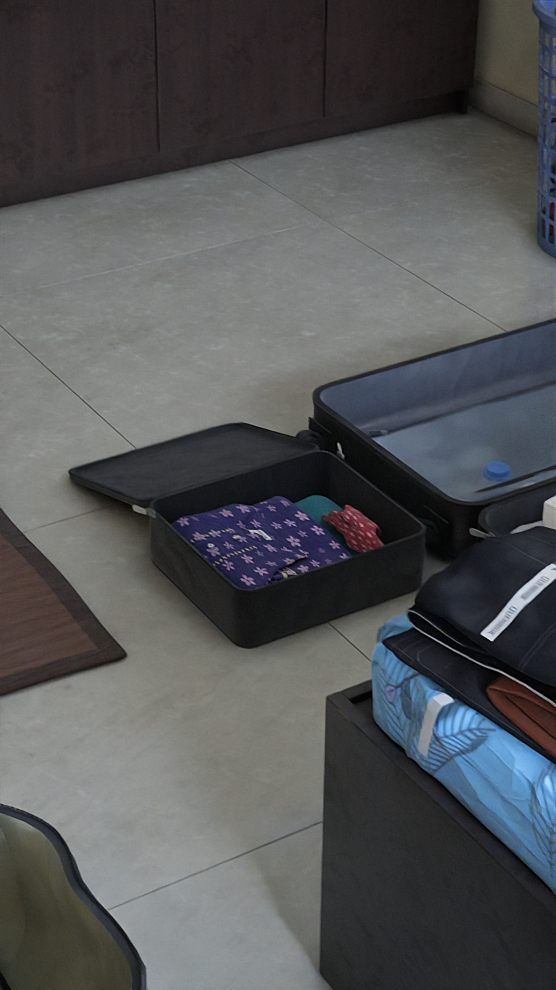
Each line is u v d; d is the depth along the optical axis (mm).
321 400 3139
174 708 2594
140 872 2309
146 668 2675
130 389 3414
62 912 1886
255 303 3735
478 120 4666
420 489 2915
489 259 3928
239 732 2549
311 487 3043
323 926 2117
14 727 2556
